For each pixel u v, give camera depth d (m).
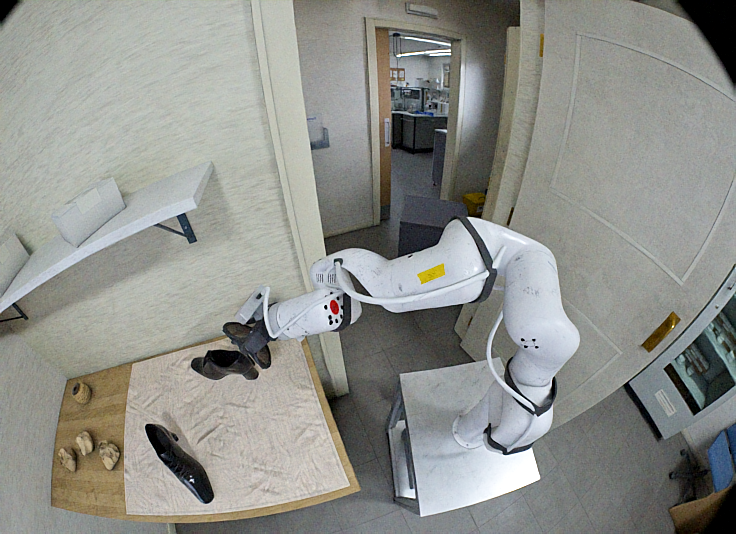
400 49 6.615
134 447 0.501
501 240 0.327
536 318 0.231
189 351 0.773
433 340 1.750
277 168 0.544
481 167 2.815
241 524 0.914
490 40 1.633
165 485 0.438
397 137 5.186
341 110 1.911
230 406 0.633
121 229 0.289
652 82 0.191
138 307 0.632
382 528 0.911
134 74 0.273
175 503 0.406
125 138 0.352
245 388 0.676
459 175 2.800
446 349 1.685
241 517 0.409
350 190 2.496
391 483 1.096
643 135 0.315
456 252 0.288
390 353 1.708
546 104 0.573
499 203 1.055
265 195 0.588
